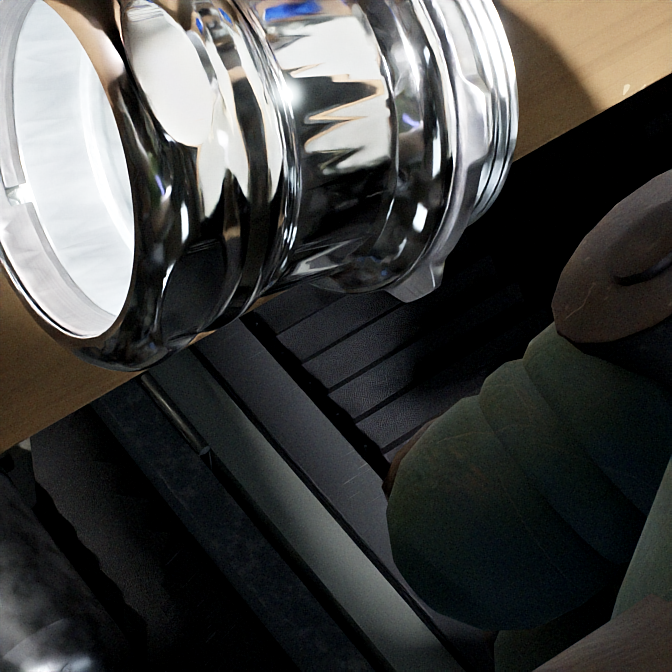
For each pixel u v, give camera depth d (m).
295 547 1.533
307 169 0.191
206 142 0.177
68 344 0.203
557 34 0.302
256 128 0.183
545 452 0.083
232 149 0.181
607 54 0.320
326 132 0.192
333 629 1.481
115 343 0.193
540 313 1.821
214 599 1.537
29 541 1.659
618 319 0.082
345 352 1.798
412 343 1.793
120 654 1.612
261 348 1.655
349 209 0.199
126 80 0.175
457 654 1.450
